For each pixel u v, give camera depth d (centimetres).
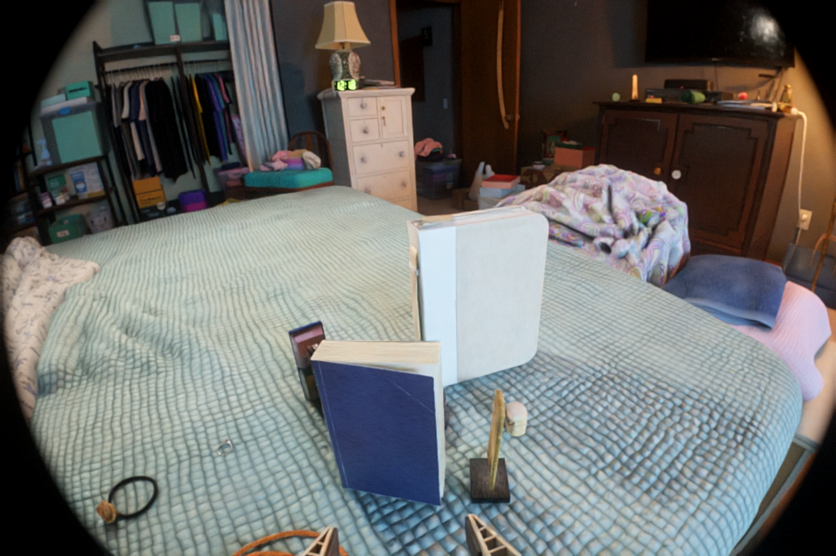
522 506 36.4
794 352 62.4
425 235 43.1
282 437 45.9
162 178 324.4
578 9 278.1
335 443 36.0
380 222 128.4
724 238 179.1
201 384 55.5
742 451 39.2
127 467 40.8
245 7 260.5
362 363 31.2
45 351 56.2
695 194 185.9
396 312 73.1
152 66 270.0
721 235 179.8
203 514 35.8
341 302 77.3
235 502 37.6
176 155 295.5
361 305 74.3
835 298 171.1
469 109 399.4
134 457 42.2
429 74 459.6
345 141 263.0
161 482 39.0
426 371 30.8
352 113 257.5
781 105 154.9
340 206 150.9
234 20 263.8
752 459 38.3
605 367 55.3
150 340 66.2
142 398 52.4
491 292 49.3
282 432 46.7
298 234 120.4
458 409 49.2
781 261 211.7
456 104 434.0
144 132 273.5
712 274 83.7
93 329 65.8
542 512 35.5
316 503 37.6
